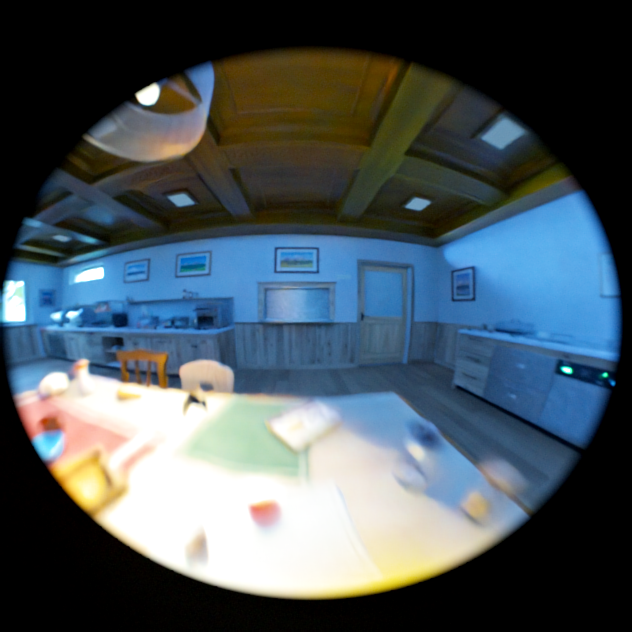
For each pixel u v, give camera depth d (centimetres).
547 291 107.4
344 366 295.6
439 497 19.9
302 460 34.6
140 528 10.7
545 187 67.3
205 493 22.0
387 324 308.0
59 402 32.2
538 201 87.1
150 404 50.2
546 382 77.3
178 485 22.2
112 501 12.5
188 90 38.0
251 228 239.8
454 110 52.9
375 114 72.5
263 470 30.7
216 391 77.8
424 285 293.0
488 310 190.8
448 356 268.8
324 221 243.5
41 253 159.1
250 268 271.8
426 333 300.9
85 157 57.5
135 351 82.6
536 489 35.2
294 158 115.4
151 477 21.9
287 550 13.1
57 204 77.7
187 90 37.7
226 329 246.6
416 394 186.5
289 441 38.2
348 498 23.5
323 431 44.9
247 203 190.8
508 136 52.8
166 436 36.1
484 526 11.0
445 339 278.9
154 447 30.8
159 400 54.3
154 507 15.6
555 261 93.6
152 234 224.9
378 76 42.3
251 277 273.4
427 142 91.2
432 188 155.3
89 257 224.3
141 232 222.2
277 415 54.5
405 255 285.3
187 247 259.7
